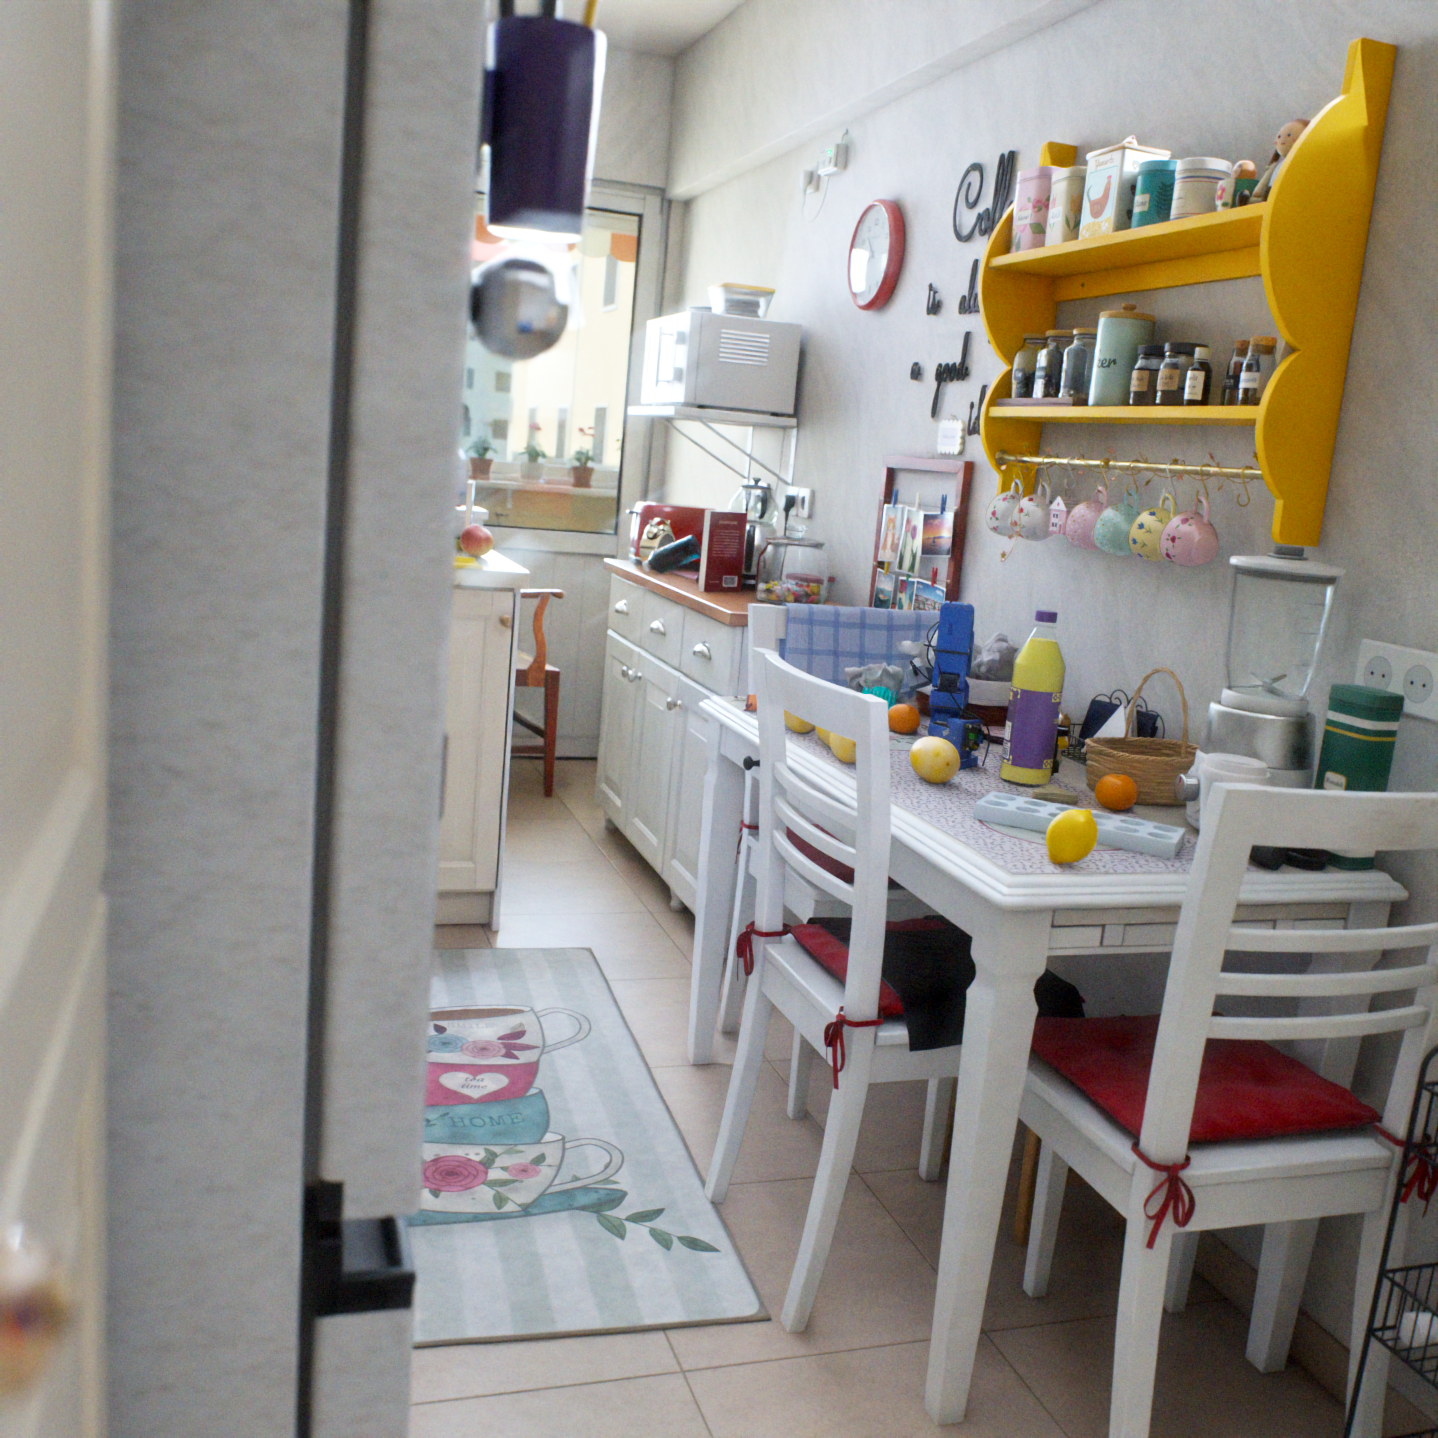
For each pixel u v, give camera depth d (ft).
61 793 1.945
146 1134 2.675
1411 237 6.134
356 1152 2.818
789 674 6.521
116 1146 2.662
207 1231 2.752
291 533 2.534
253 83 2.363
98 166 1.972
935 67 10.204
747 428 14.414
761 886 7.309
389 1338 2.926
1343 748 6.011
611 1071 9.006
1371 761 5.928
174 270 2.385
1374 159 6.304
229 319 2.428
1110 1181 5.464
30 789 1.594
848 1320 6.610
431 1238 6.943
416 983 2.785
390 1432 2.972
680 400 12.703
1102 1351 6.537
